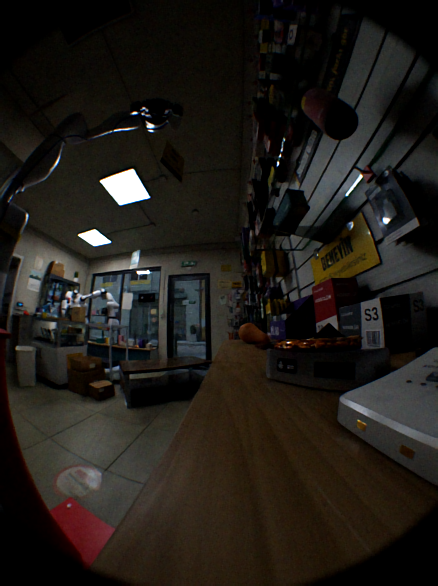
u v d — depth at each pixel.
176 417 1.267
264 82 0.359
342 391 0.084
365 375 0.074
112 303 2.350
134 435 0.885
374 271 0.255
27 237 1.916
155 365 1.791
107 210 2.216
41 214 1.787
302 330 0.475
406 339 0.122
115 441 0.754
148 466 0.591
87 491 0.271
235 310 2.382
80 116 0.247
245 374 0.168
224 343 0.523
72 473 0.334
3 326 1.718
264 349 0.335
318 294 0.349
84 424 0.830
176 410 1.412
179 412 1.373
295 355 0.124
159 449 0.775
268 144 0.547
